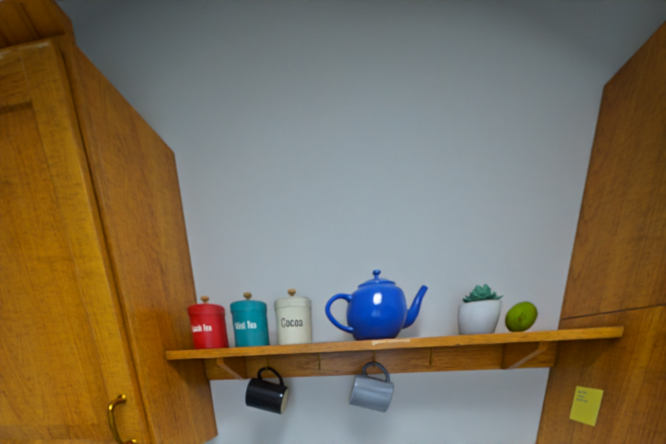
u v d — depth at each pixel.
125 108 0.568
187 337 0.774
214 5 0.633
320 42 0.629
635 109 0.527
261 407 0.748
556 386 0.737
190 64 0.669
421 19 0.599
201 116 0.696
